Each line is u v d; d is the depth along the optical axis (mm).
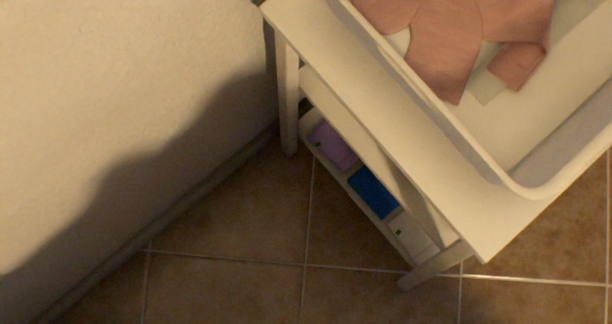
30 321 1520
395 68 868
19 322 1469
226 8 987
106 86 923
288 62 1125
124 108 1015
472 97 958
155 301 1609
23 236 1120
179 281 1619
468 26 972
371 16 977
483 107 955
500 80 962
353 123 1261
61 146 967
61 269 1390
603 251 1638
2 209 987
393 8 979
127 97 993
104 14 782
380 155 1249
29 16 686
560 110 955
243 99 1348
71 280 1496
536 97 958
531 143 945
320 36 974
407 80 864
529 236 1645
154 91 1041
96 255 1481
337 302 1612
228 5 984
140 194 1369
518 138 946
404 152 941
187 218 1648
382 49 844
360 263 1630
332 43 972
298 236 1642
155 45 928
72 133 960
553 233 1646
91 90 902
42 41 737
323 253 1634
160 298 1611
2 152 861
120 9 798
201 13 947
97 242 1416
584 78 965
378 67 965
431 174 936
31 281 1318
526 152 943
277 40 1074
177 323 1599
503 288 1620
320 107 1266
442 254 1120
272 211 1653
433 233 1222
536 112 954
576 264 1631
